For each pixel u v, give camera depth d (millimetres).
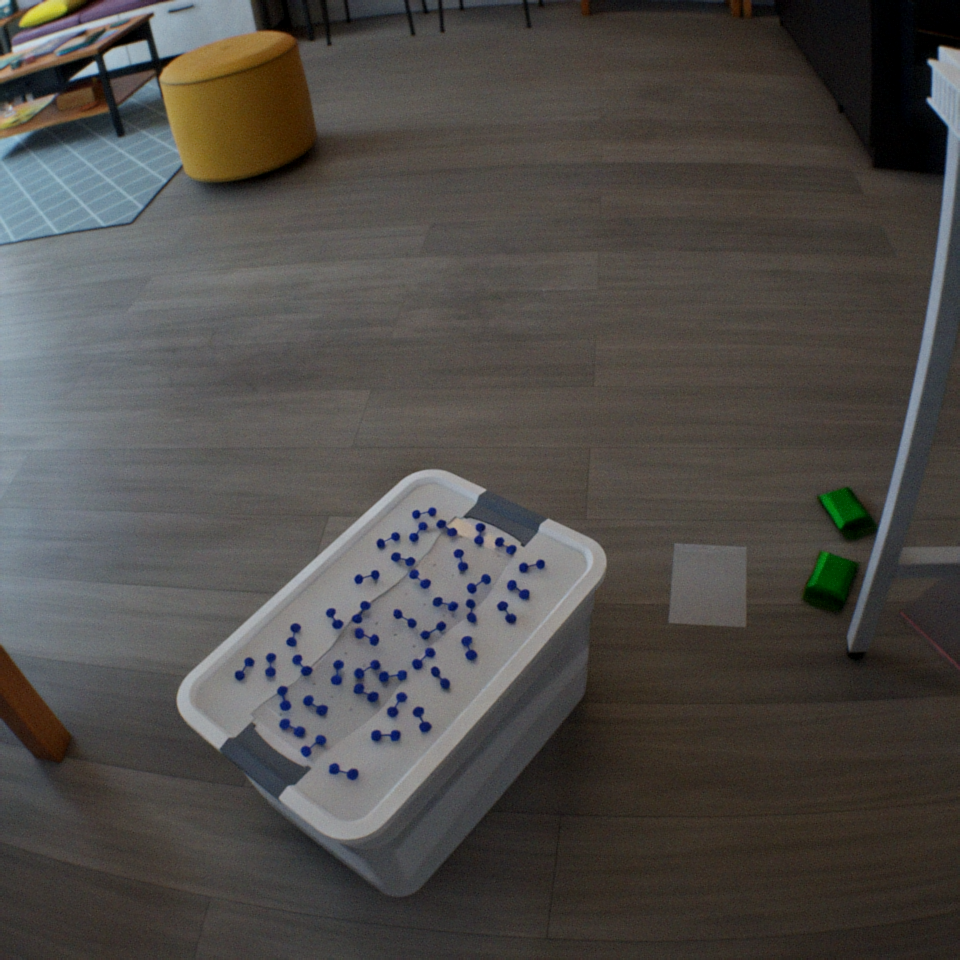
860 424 1599
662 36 3512
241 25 3981
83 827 1183
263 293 2222
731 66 3153
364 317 2070
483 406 1774
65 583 1562
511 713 1262
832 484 1498
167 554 1585
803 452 1566
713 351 1814
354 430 1772
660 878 1044
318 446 1751
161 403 1933
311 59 3811
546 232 2263
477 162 2645
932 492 1447
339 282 2207
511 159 2633
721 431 1635
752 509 1484
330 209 2531
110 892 1101
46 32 4041
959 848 970
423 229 2357
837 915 951
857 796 1072
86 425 1916
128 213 2758
